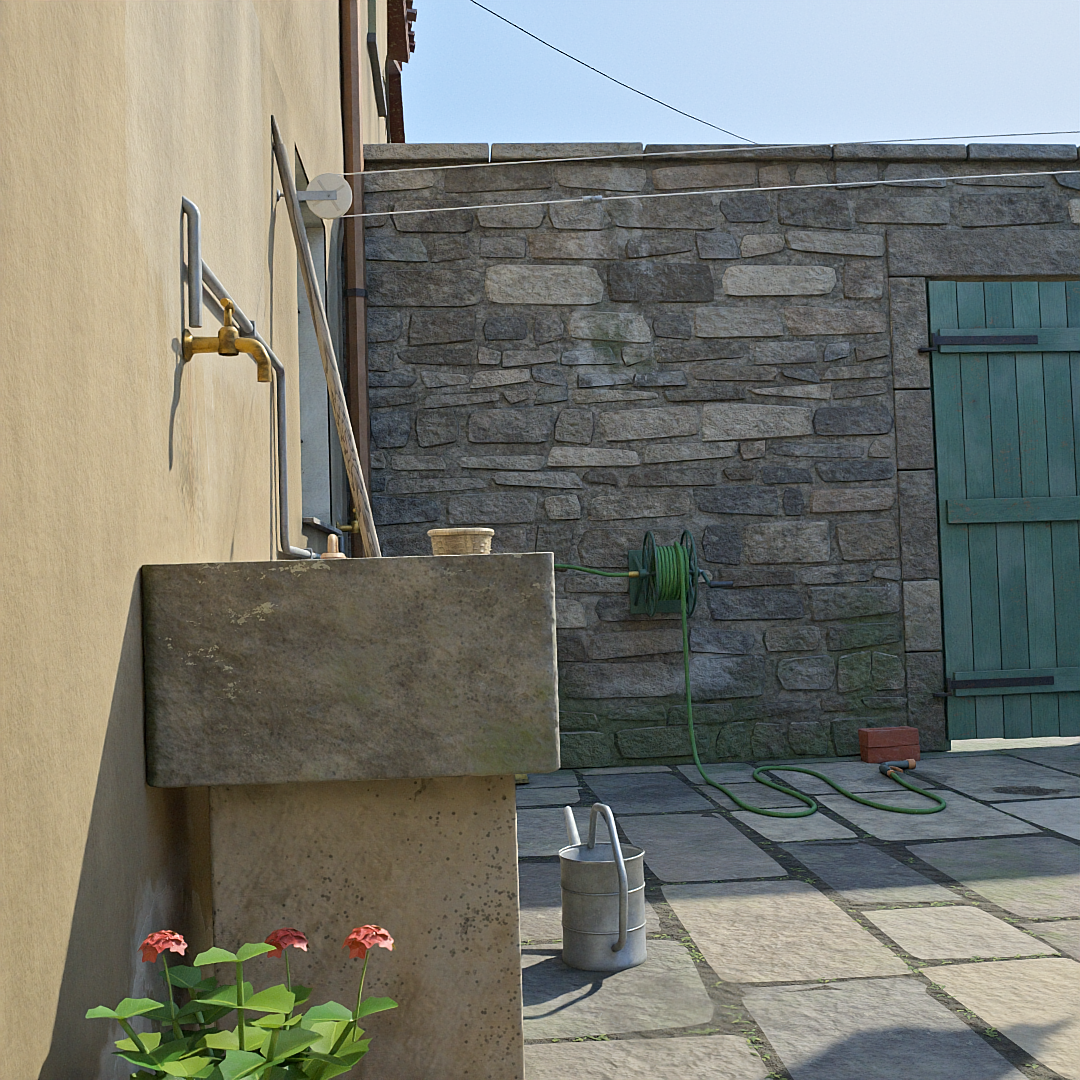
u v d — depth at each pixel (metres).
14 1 1.174
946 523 5.008
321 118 3.910
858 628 4.961
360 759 1.611
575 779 4.606
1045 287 5.078
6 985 1.085
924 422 5.015
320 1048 1.201
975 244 5.058
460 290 4.903
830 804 3.923
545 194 4.953
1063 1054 1.820
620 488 4.928
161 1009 1.264
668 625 4.920
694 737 4.897
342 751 1.610
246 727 1.603
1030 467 5.043
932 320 5.037
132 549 1.579
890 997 2.111
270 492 2.809
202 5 2.126
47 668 1.232
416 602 1.624
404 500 4.856
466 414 4.896
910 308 5.029
